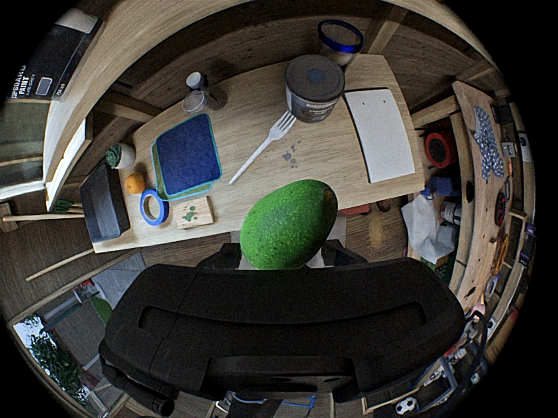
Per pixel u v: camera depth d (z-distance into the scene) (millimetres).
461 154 342
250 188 391
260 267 127
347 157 334
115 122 369
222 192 407
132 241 518
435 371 405
